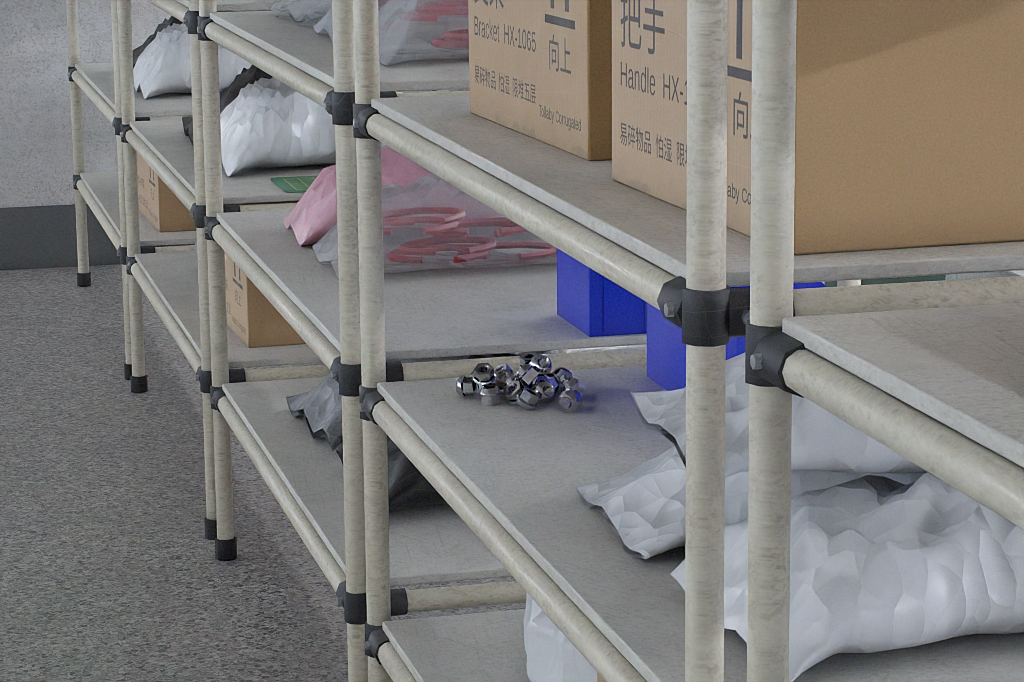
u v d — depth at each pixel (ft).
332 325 10.565
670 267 5.951
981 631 6.408
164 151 16.029
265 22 12.669
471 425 8.828
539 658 8.643
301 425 12.783
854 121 5.932
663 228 6.360
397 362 10.003
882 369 4.751
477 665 9.176
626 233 6.296
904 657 6.382
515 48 8.216
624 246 6.302
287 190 14.273
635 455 8.397
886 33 5.913
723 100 5.596
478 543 10.699
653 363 9.459
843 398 4.826
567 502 7.837
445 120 8.610
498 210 7.366
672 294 5.804
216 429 13.813
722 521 5.790
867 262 5.862
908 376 4.688
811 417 6.702
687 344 5.704
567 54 7.693
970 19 5.966
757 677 5.422
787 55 5.159
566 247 6.660
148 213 19.166
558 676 8.526
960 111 6.003
